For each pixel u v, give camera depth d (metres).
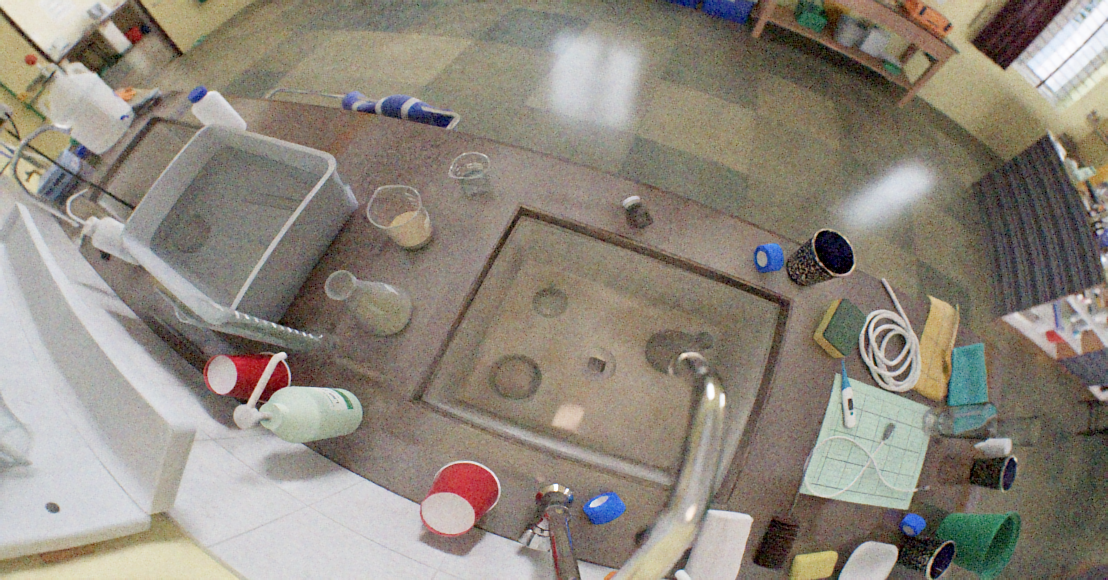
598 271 0.726
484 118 1.777
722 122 1.776
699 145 1.711
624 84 1.872
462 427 0.468
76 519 0.081
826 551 0.365
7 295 0.184
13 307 0.182
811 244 0.463
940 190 1.670
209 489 0.226
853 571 0.344
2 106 0.313
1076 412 0.952
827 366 0.483
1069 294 0.743
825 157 1.712
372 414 0.473
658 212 0.577
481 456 0.454
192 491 0.207
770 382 0.481
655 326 0.766
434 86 1.885
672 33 2.105
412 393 0.484
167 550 0.130
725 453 0.497
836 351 0.470
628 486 0.436
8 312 0.168
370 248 0.562
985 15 0.967
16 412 0.100
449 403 0.591
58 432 0.127
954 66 1.569
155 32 2.015
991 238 1.450
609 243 0.592
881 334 0.496
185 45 2.394
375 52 2.056
